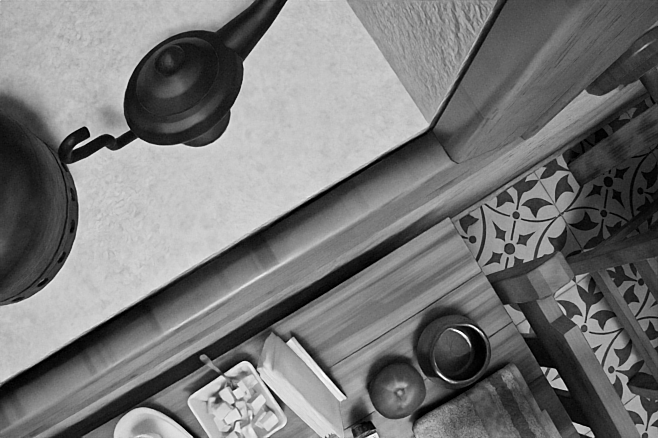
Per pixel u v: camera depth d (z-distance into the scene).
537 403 0.763
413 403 0.710
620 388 1.514
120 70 0.318
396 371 0.718
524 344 0.776
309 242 0.305
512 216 1.586
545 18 0.173
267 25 0.279
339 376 0.765
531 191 1.598
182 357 0.769
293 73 0.320
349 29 0.324
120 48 0.320
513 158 0.861
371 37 0.323
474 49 0.231
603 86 0.488
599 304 1.551
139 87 0.261
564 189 1.601
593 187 1.604
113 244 0.303
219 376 0.728
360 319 0.777
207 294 0.300
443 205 0.924
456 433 0.724
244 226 0.306
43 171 0.264
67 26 0.322
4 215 0.248
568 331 0.691
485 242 1.573
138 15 0.324
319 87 0.319
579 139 1.536
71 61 0.319
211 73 0.263
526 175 1.516
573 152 1.619
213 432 0.721
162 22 0.323
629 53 0.456
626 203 1.598
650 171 1.615
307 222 0.307
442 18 0.235
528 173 1.517
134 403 1.158
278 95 0.317
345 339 0.773
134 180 0.308
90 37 0.321
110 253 0.302
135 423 0.740
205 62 0.260
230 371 0.727
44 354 0.293
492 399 0.732
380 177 0.311
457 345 0.767
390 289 0.785
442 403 0.761
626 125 1.267
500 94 0.226
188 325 0.299
